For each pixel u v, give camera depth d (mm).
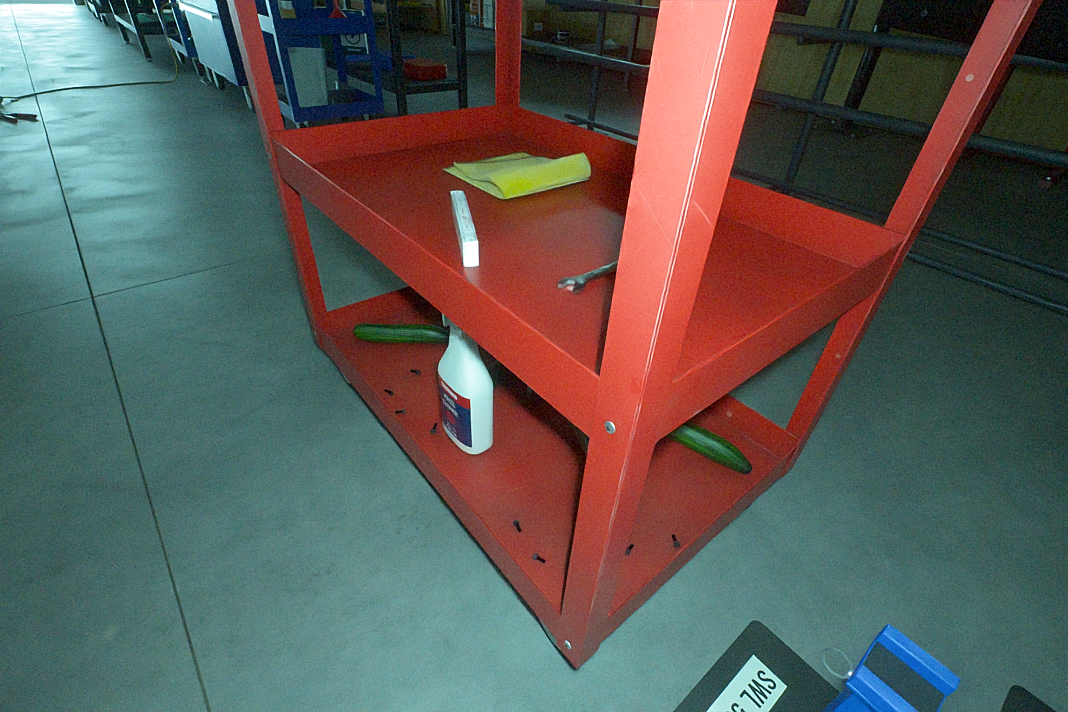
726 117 235
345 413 1047
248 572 770
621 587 647
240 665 670
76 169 2071
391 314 1110
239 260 1536
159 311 1303
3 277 1396
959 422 1116
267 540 814
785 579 804
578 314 523
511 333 426
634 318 303
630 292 298
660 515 735
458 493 682
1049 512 933
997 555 856
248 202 1888
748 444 856
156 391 1071
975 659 721
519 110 1019
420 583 770
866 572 820
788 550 845
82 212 1750
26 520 821
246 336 1237
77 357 1145
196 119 2748
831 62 1862
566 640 564
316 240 1667
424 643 703
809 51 3480
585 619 506
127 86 3288
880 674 449
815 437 1057
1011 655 728
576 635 538
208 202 1870
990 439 1078
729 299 563
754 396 1152
